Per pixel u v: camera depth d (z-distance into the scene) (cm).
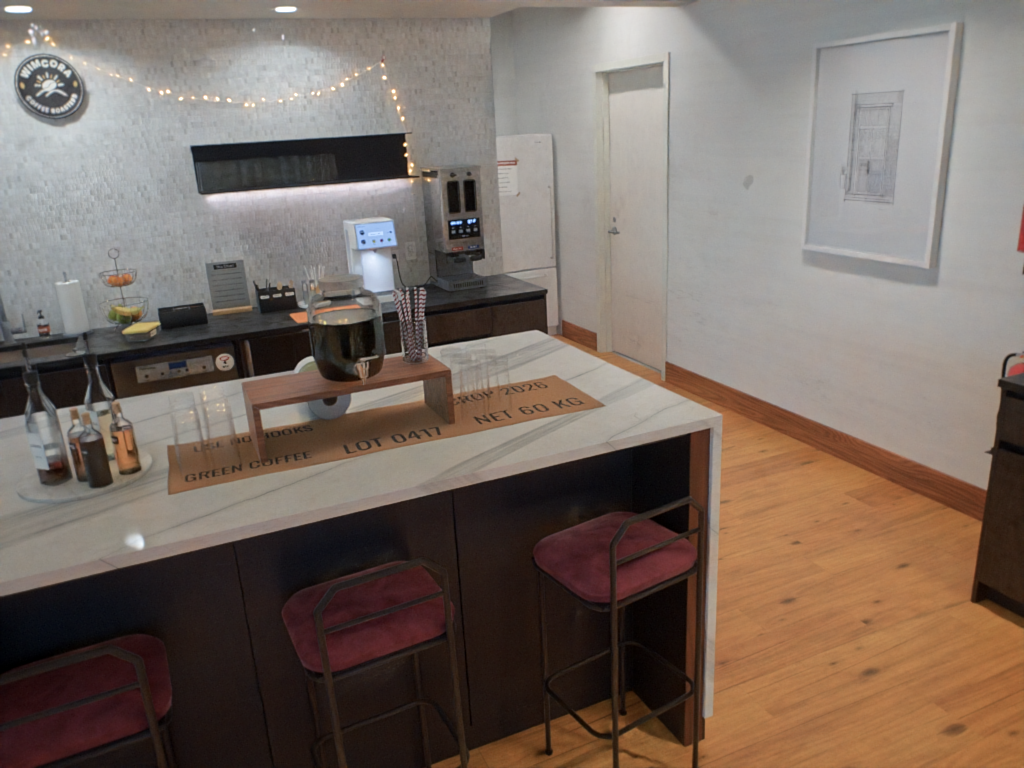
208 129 453.1
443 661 236.0
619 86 590.2
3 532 171.9
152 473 198.2
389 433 215.1
